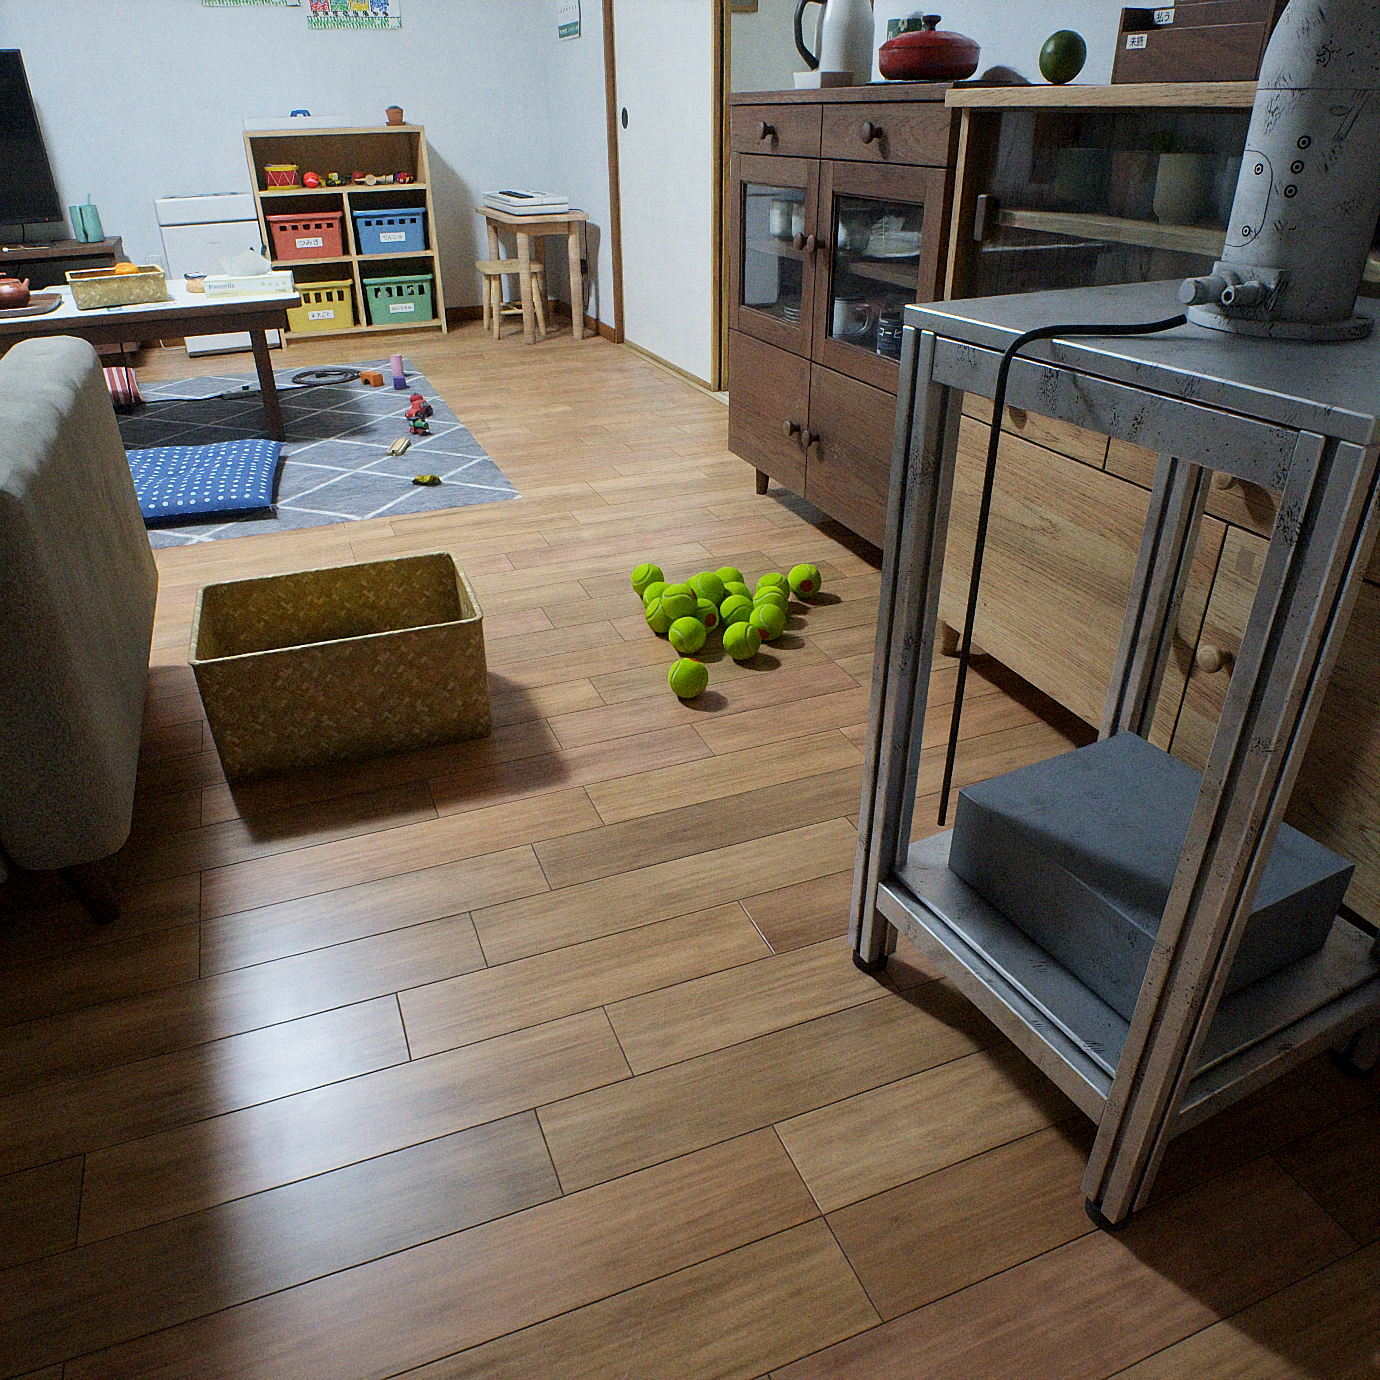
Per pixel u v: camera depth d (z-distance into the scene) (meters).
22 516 0.994
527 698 1.737
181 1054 1.085
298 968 1.194
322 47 4.196
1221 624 1.190
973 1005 1.132
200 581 2.195
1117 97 1.167
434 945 1.226
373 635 1.480
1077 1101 0.890
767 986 1.162
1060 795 1.041
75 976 1.185
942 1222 0.910
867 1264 0.878
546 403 3.475
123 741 1.238
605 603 2.064
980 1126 0.996
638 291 4.057
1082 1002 0.934
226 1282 0.868
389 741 1.571
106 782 1.139
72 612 1.107
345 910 1.281
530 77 4.526
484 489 2.678
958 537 1.639
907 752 1.035
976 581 0.805
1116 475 1.310
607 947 1.220
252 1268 0.879
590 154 4.191
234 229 4.099
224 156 4.250
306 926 1.256
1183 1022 0.758
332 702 1.507
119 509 1.541
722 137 3.194
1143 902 0.899
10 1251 0.891
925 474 0.883
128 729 1.283
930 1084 1.041
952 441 0.880
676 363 3.832
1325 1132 0.980
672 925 1.251
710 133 3.193
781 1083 1.046
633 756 1.578
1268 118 0.686
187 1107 1.026
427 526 2.461
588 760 1.570
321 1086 1.048
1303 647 0.603
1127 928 0.886
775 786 1.503
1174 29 1.356
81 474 1.303
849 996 1.147
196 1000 1.152
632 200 3.926
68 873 1.207
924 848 1.133
